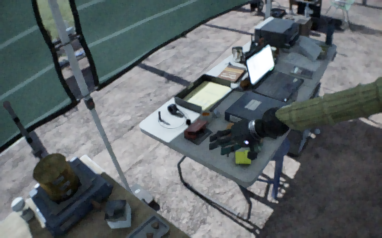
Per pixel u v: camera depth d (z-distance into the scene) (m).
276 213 1.686
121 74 1.369
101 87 1.315
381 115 2.232
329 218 1.554
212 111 1.499
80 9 1.055
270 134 0.678
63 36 1.040
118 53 1.306
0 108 0.927
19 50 0.904
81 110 3.101
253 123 0.718
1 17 0.787
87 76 3.846
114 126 2.743
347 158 1.922
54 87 1.106
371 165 1.802
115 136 2.608
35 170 0.902
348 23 4.424
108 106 3.072
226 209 1.767
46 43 0.996
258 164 1.144
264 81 1.637
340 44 3.640
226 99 1.573
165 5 1.411
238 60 1.913
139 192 1.943
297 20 3.377
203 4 1.670
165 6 1.414
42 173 0.884
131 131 2.634
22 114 1.023
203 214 1.784
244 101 1.450
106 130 2.709
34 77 1.002
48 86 1.078
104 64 1.275
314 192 1.750
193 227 1.714
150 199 1.879
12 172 2.385
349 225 1.466
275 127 0.652
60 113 1.167
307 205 1.680
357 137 2.077
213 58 3.672
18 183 2.249
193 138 1.313
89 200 0.929
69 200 0.932
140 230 0.904
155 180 2.094
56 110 1.144
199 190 1.955
